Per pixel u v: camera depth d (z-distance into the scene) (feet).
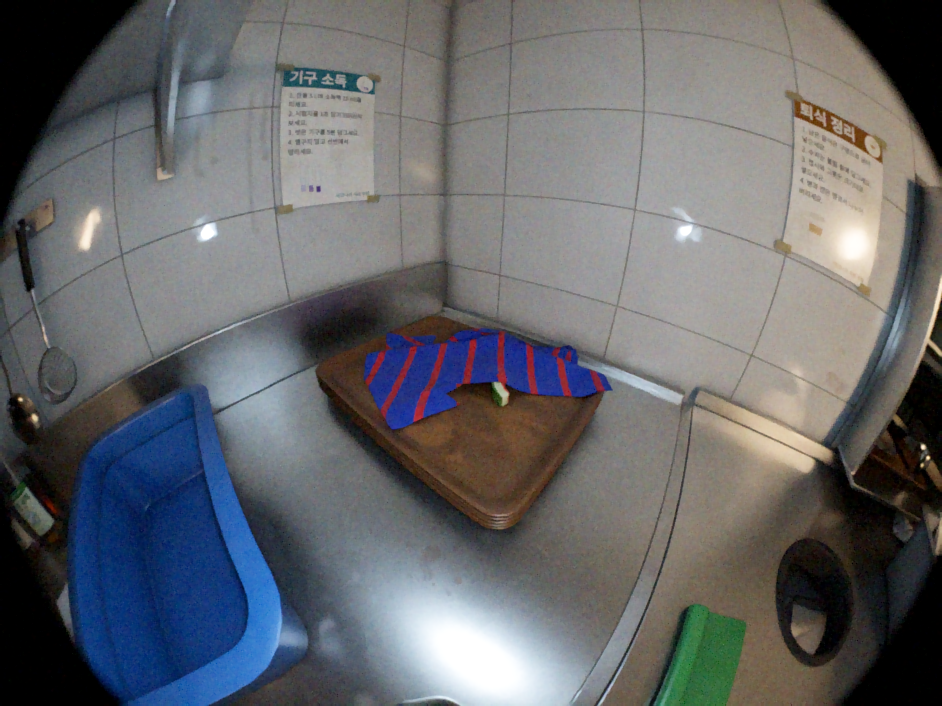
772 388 1.239
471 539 0.923
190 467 0.894
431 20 1.260
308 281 1.678
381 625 0.619
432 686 0.465
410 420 1.266
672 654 0.470
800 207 0.768
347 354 1.697
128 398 0.800
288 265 1.522
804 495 0.841
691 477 1.116
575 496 1.086
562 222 1.796
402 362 1.677
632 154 1.305
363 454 1.237
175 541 0.606
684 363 1.625
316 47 0.893
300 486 1.035
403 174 1.907
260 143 1.032
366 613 0.645
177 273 0.955
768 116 0.647
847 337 0.770
